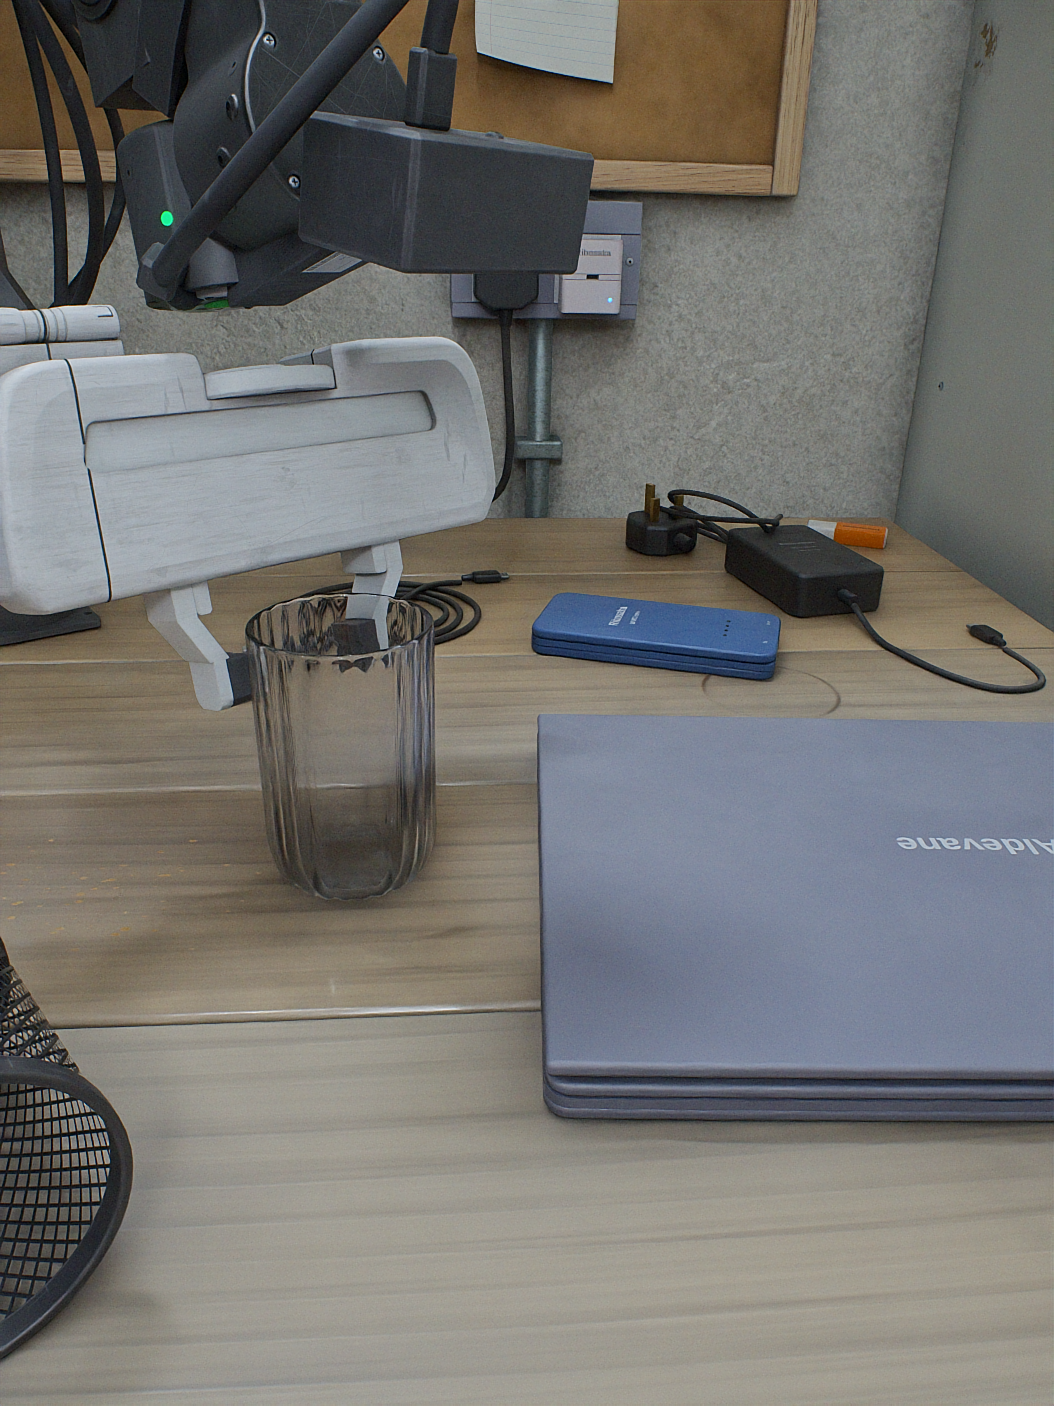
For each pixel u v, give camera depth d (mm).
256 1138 297
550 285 829
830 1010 316
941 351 878
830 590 682
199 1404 229
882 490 966
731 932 350
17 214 812
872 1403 232
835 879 379
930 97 833
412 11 766
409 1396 232
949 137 846
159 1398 230
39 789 470
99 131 780
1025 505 759
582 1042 302
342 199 271
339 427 392
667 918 356
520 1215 276
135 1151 291
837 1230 273
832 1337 246
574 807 421
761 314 892
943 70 825
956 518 860
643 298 879
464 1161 291
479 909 396
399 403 411
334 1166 289
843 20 805
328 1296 253
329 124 267
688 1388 235
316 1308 251
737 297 885
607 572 766
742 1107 301
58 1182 281
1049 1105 301
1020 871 385
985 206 801
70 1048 326
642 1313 251
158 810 455
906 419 940
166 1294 253
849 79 823
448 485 428
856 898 368
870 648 642
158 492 342
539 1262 263
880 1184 286
